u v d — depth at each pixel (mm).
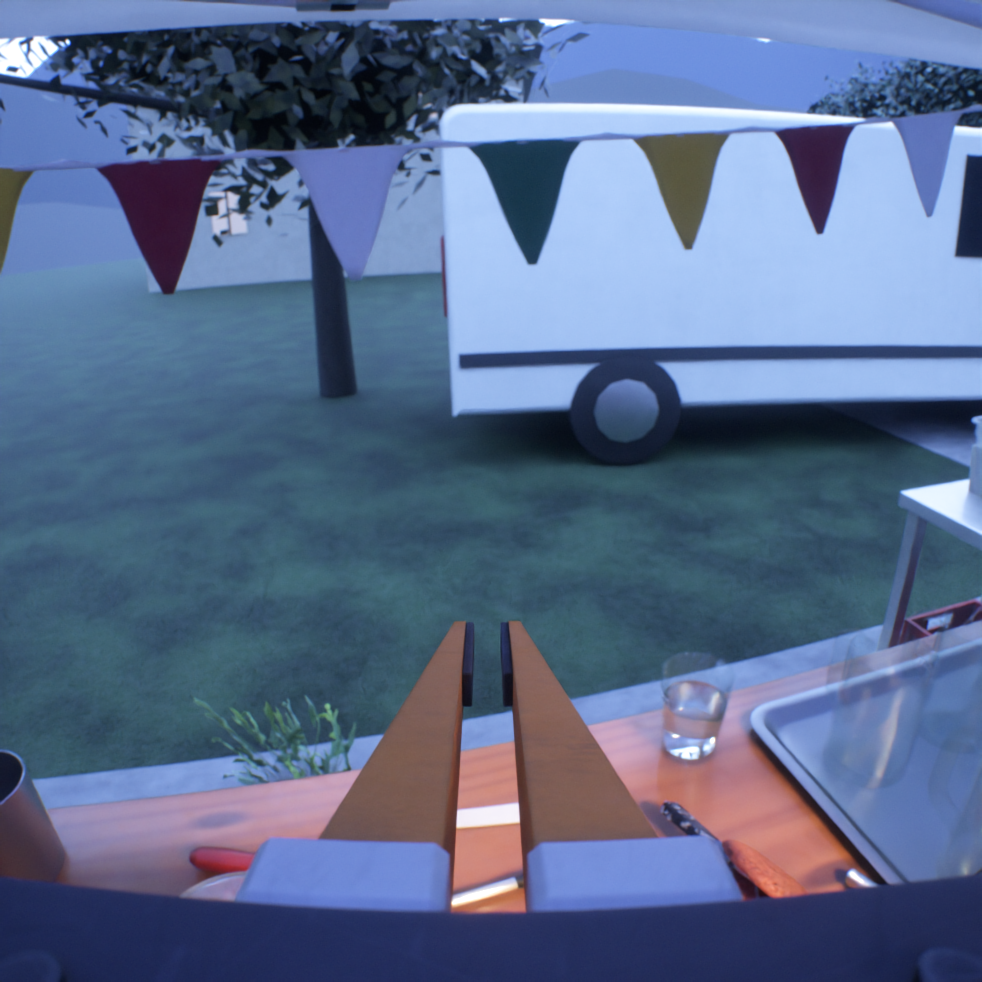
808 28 1267
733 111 3552
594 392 4076
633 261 3826
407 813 85
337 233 1217
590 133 3566
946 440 4492
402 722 114
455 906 540
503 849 604
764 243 3803
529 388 4075
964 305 3957
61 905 53
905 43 1318
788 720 739
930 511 1649
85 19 990
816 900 54
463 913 55
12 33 969
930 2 1261
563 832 81
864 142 3598
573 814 85
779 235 3788
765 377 4095
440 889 67
